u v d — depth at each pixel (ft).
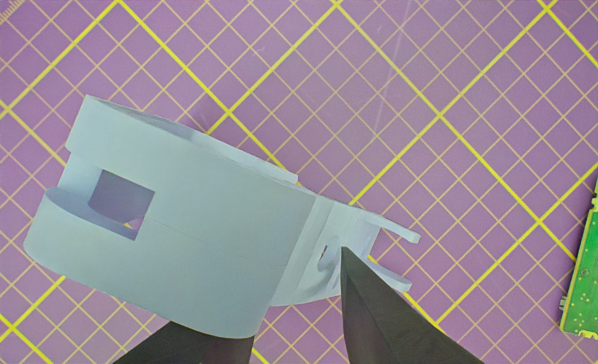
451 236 0.539
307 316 0.538
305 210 0.270
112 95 0.517
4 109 0.513
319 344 0.540
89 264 0.246
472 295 0.544
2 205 0.518
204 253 0.248
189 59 0.518
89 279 0.246
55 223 0.247
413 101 0.530
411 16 0.525
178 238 0.247
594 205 0.533
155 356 0.257
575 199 0.543
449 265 0.541
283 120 0.525
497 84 0.532
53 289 0.525
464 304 0.544
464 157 0.535
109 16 0.512
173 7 0.514
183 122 0.521
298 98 0.524
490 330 0.547
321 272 0.394
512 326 0.548
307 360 0.540
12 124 0.514
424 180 0.535
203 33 0.517
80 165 0.282
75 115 0.516
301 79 0.523
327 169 0.530
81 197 0.283
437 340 0.272
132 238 0.249
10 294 0.523
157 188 0.245
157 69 0.517
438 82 0.530
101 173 0.284
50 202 0.251
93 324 0.529
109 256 0.246
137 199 0.391
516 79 0.533
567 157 0.540
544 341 0.550
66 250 0.245
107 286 0.247
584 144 0.540
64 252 0.245
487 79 0.531
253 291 0.260
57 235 0.246
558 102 0.536
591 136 0.539
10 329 0.525
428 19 0.525
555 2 0.530
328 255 0.408
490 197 0.539
